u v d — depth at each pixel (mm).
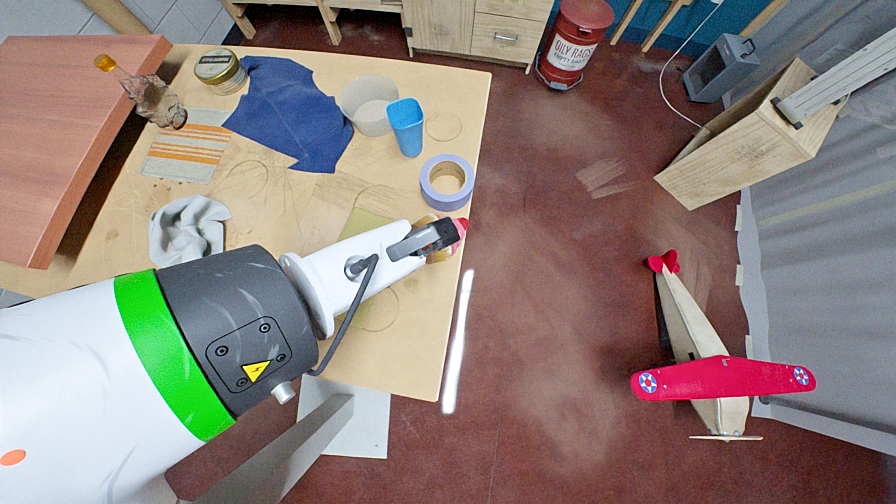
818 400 1096
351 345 416
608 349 1167
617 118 1503
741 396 837
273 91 524
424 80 556
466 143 514
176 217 441
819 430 1060
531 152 1432
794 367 879
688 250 1293
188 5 1276
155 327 92
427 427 1083
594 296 1230
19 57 492
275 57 573
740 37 1279
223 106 539
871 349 1155
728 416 826
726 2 1317
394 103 420
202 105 540
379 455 1042
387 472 1036
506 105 1515
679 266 1204
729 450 1050
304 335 135
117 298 91
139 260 449
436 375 405
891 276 1262
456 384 1128
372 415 1081
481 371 1142
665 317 1131
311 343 140
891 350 1152
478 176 1390
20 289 431
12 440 59
